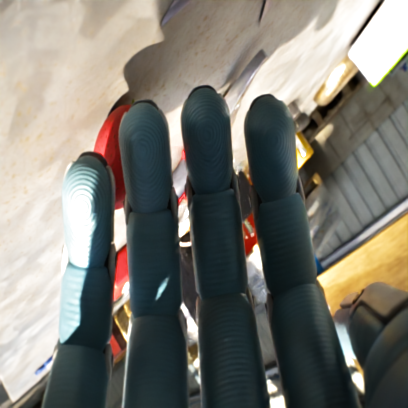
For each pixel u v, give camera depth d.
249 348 0.088
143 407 0.076
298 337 0.084
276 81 0.265
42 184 0.117
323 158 5.471
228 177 0.101
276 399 8.760
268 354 8.316
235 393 0.079
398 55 0.342
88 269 0.082
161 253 0.095
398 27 0.325
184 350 0.092
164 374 0.082
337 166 5.341
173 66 0.128
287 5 0.165
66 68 0.085
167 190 0.095
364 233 5.446
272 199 0.097
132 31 0.095
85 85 0.096
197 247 0.103
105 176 0.077
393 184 4.861
